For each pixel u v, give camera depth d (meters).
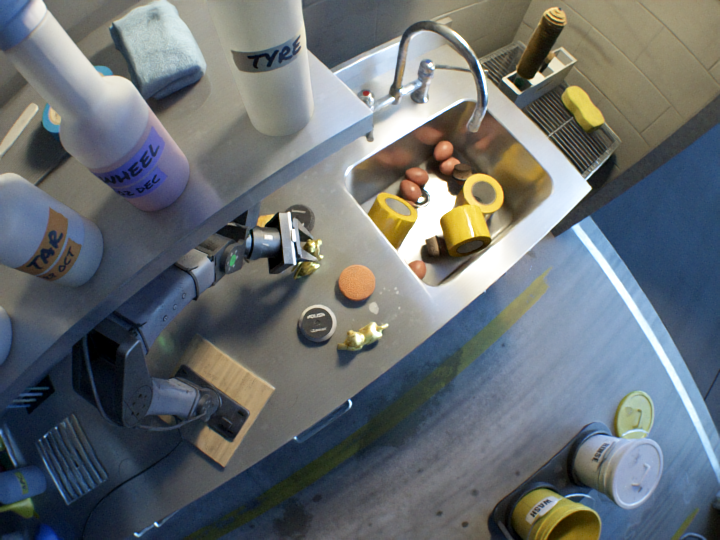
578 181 0.875
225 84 0.334
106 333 0.317
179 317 0.760
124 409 0.317
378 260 0.804
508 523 1.264
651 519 1.317
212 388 0.688
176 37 0.303
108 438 0.672
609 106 1.095
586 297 1.699
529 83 0.997
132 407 0.333
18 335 0.258
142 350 0.333
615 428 1.492
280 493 1.427
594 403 1.543
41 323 0.262
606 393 1.556
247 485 1.431
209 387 0.688
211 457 0.661
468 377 1.590
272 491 1.428
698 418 1.480
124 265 0.280
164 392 0.442
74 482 0.629
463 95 0.940
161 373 0.723
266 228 0.621
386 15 0.772
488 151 1.041
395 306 0.776
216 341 0.748
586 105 1.075
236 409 0.683
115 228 0.289
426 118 0.912
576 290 1.709
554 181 0.872
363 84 0.941
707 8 0.522
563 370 1.595
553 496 1.193
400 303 0.778
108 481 0.640
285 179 0.327
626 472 1.026
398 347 0.752
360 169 0.911
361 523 1.392
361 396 1.563
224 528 1.360
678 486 1.363
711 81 0.658
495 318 1.667
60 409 0.681
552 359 1.611
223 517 1.377
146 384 0.355
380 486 1.446
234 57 0.219
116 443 0.670
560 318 1.668
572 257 1.759
